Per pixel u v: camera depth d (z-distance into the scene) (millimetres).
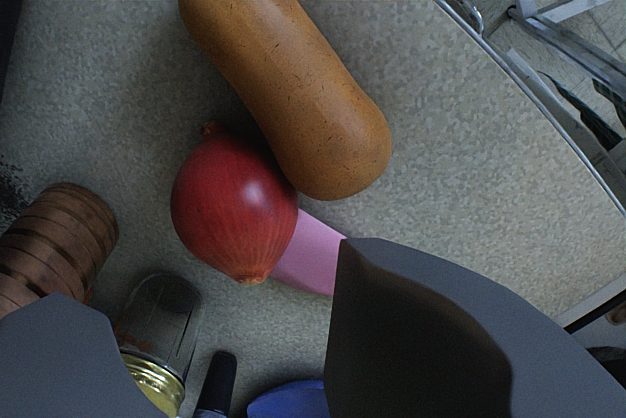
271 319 349
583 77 994
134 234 315
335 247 274
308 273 290
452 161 237
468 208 254
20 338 70
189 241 212
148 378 254
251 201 199
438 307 80
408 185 252
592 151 365
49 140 275
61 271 244
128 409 51
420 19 194
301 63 173
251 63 173
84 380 57
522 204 245
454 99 215
